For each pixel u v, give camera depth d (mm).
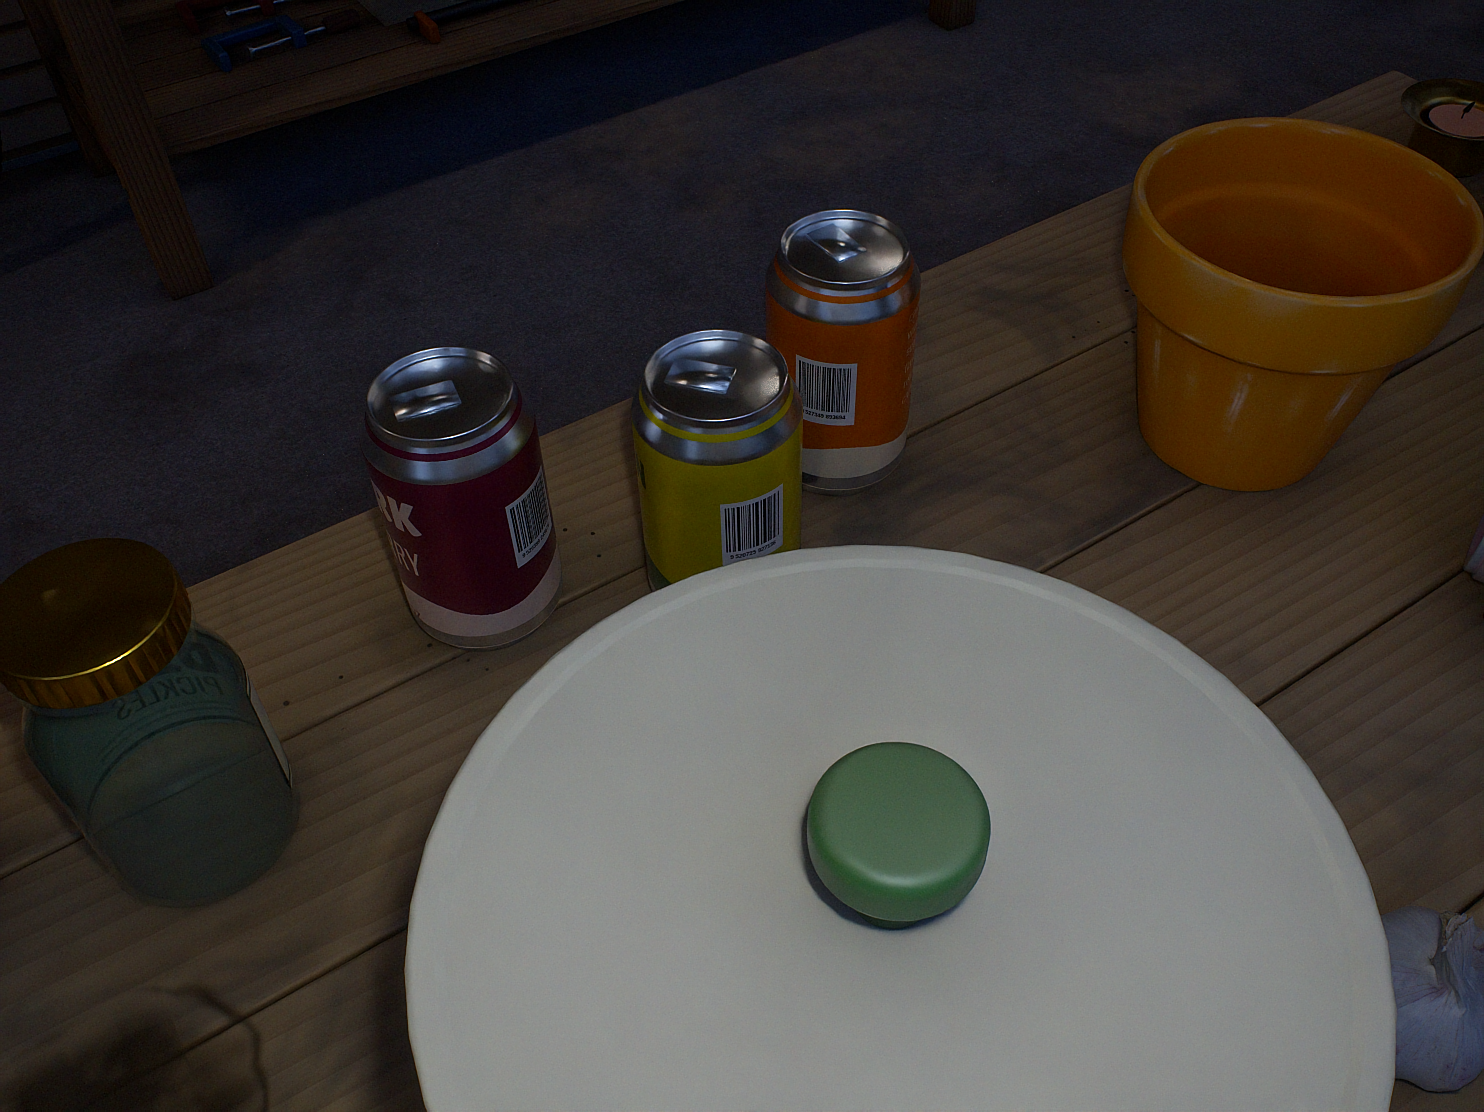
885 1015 252
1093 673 306
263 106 2107
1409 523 615
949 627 316
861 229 573
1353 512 620
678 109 2558
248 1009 465
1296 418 579
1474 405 670
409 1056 452
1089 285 743
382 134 2513
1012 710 299
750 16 2821
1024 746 293
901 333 566
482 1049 248
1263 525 615
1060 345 708
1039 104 2552
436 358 518
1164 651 309
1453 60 2645
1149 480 637
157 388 2015
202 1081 446
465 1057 248
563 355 2054
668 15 2830
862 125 2509
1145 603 584
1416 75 2607
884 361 570
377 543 616
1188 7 2819
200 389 2011
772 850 276
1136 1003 253
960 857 241
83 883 499
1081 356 701
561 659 310
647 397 501
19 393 2011
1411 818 509
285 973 473
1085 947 261
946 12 2740
